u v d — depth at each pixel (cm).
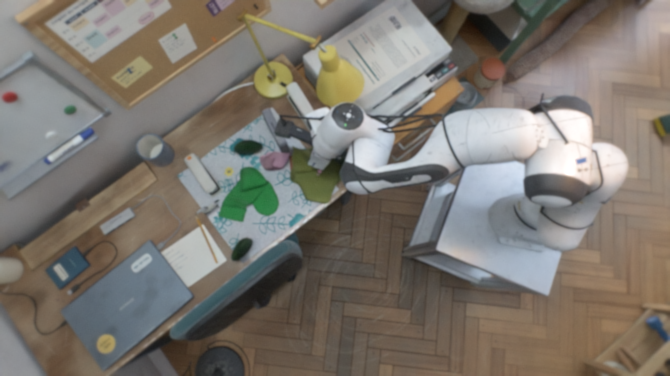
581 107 76.0
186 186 129.5
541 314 195.6
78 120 101.5
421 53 138.1
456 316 195.1
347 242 200.8
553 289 197.8
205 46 109.9
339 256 199.6
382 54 137.9
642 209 205.2
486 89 215.6
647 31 222.9
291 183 130.0
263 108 134.7
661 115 214.3
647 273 199.6
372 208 204.0
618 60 219.6
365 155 93.2
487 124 75.7
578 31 222.5
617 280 198.9
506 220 128.8
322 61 97.4
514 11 192.9
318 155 108.4
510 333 193.9
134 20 87.1
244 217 127.7
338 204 204.1
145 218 127.9
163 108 123.0
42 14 72.1
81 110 99.3
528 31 184.8
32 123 92.4
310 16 135.2
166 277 122.7
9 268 118.8
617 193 206.6
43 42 76.8
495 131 74.6
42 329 121.7
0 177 99.9
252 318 194.0
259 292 119.4
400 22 140.0
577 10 219.6
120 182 129.7
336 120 90.3
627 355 185.5
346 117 90.5
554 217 98.6
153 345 170.8
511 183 140.4
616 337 194.1
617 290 198.0
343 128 90.1
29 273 124.5
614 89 216.6
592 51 220.4
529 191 77.1
